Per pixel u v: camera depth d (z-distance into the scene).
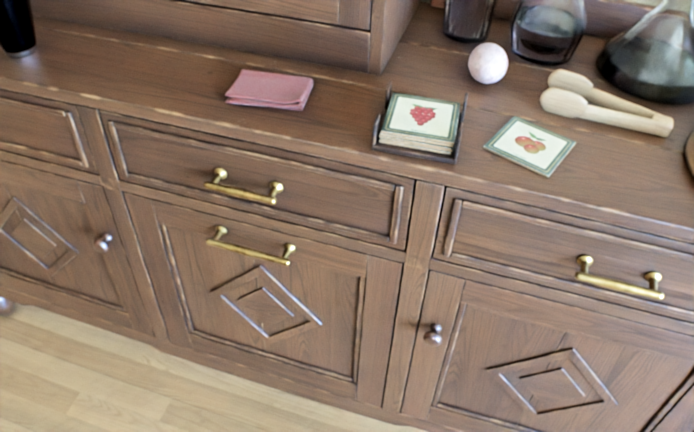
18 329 1.600
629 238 0.772
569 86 0.877
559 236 0.808
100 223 1.140
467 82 0.911
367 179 0.843
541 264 0.854
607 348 0.945
